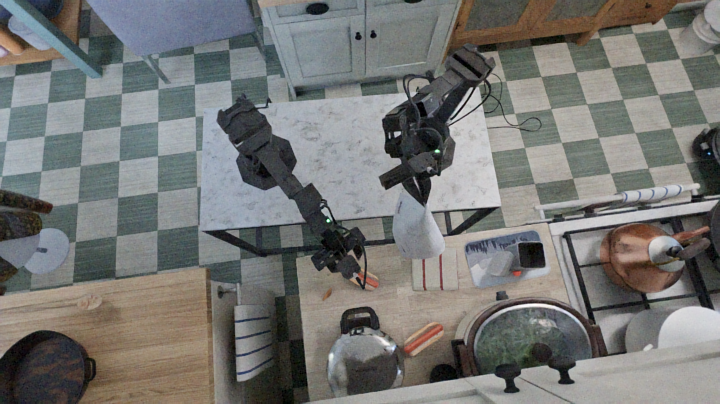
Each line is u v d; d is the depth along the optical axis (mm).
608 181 2154
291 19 1661
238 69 2370
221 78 2353
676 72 2345
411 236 964
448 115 1114
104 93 2329
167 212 2120
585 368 535
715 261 1046
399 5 1671
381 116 1367
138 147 2229
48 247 2058
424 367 1051
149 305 1106
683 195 2129
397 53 2012
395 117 757
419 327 1080
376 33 1825
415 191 823
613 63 2365
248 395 1366
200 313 1099
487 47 2402
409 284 1113
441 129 1155
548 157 2196
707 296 1071
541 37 2420
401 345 1067
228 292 1218
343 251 922
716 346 551
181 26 1922
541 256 1060
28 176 2184
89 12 2495
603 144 2216
